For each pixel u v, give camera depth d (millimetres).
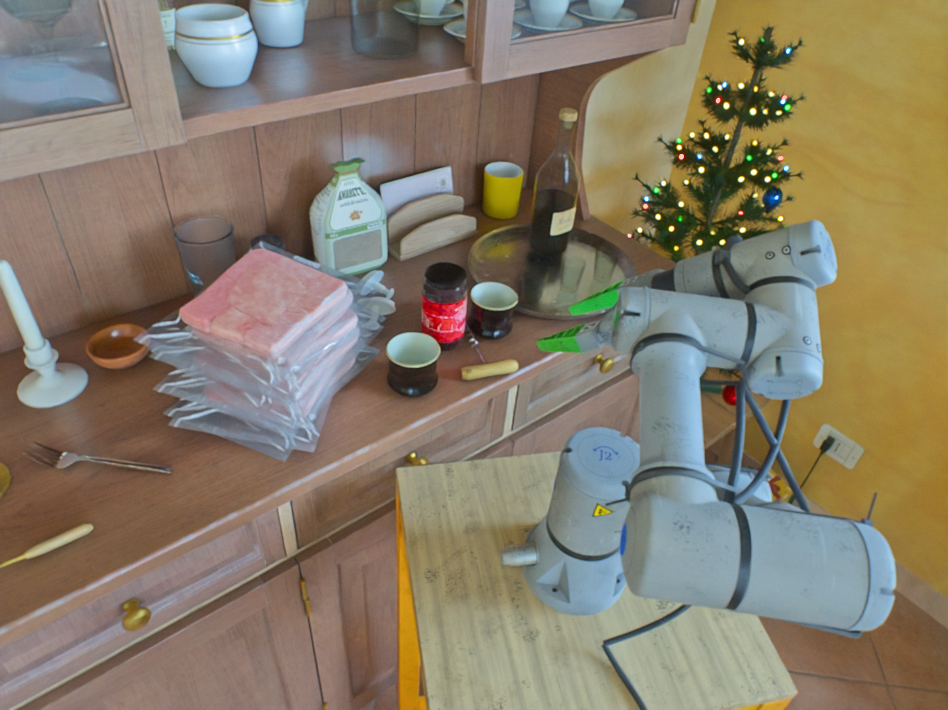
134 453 885
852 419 1770
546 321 1169
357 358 1061
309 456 901
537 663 736
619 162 1764
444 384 1028
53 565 753
